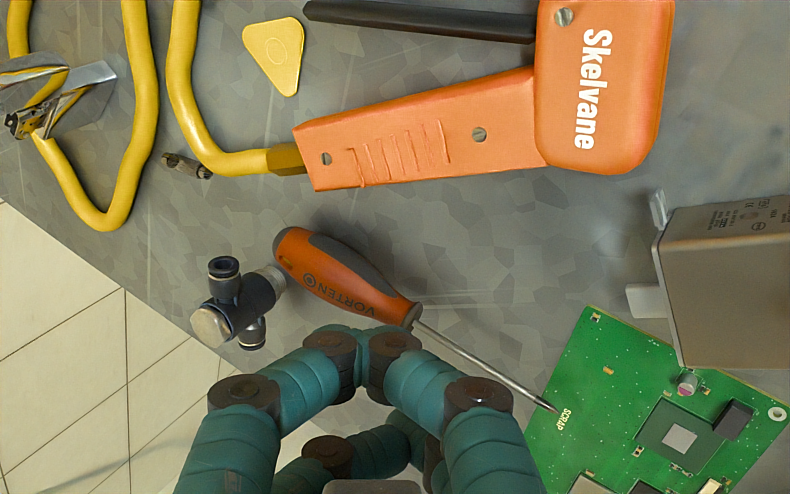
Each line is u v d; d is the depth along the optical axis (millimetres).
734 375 234
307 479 190
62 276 723
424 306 297
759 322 189
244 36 277
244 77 290
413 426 218
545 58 193
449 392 166
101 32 326
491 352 288
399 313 282
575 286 251
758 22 180
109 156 370
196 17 282
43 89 292
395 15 218
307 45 264
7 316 680
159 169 352
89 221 392
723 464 251
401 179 242
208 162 308
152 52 311
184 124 307
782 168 194
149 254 395
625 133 190
